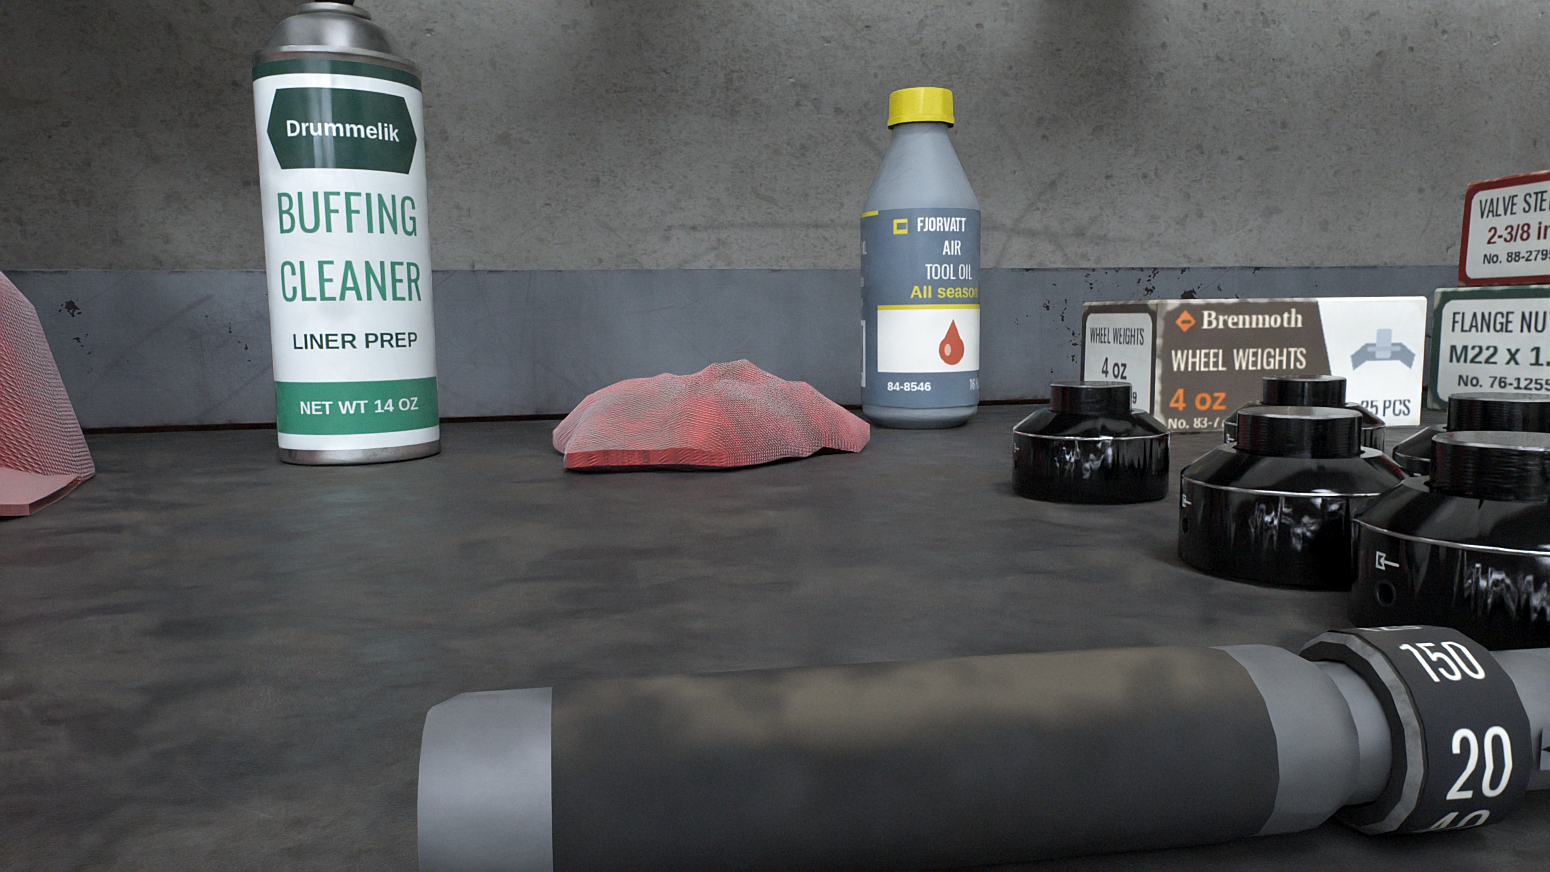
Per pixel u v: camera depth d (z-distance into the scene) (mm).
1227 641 200
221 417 643
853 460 452
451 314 664
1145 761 111
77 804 139
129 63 676
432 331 483
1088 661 119
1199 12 824
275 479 420
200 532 316
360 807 136
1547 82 896
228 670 191
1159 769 111
